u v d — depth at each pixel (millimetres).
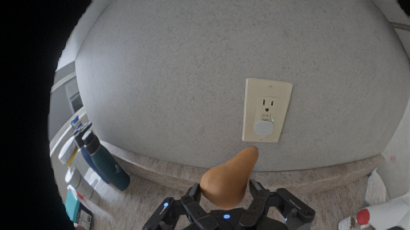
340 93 151
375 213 114
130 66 118
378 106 151
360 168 250
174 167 254
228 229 57
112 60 96
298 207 73
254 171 274
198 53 126
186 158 255
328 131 201
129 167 251
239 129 200
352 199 239
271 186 238
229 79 150
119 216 124
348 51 104
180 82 149
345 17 68
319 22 89
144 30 86
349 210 208
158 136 216
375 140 226
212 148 230
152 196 242
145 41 99
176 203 86
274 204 104
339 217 201
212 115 184
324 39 104
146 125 198
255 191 122
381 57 81
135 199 207
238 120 189
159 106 172
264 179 252
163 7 71
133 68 122
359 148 242
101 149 142
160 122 193
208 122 192
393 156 448
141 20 72
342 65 121
